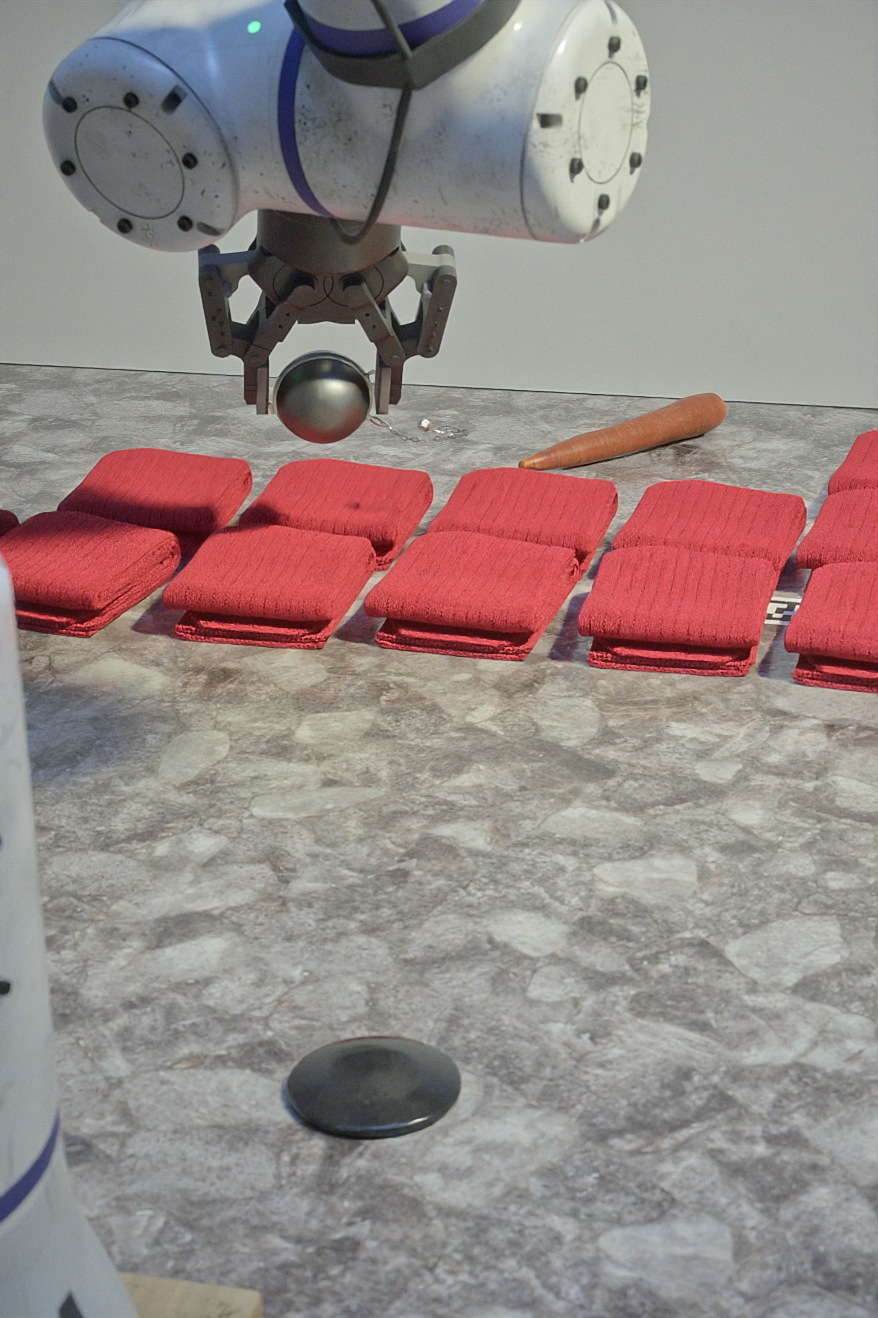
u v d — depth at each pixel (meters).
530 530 1.466
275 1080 0.979
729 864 1.139
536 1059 0.989
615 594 1.360
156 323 1.881
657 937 1.078
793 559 1.500
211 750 1.264
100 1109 0.962
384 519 1.485
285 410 1.379
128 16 1.064
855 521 1.458
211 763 1.249
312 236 1.260
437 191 1.016
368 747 1.263
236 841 1.170
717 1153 0.927
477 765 1.241
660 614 1.337
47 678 1.353
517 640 1.366
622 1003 1.028
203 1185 0.914
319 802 1.206
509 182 0.994
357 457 1.696
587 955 1.065
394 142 0.996
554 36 0.979
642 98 1.040
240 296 1.857
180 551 1.477
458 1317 0.841
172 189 1.068
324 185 1.045
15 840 0.666
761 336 1.774
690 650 1.342
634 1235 0.881
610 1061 0.987
